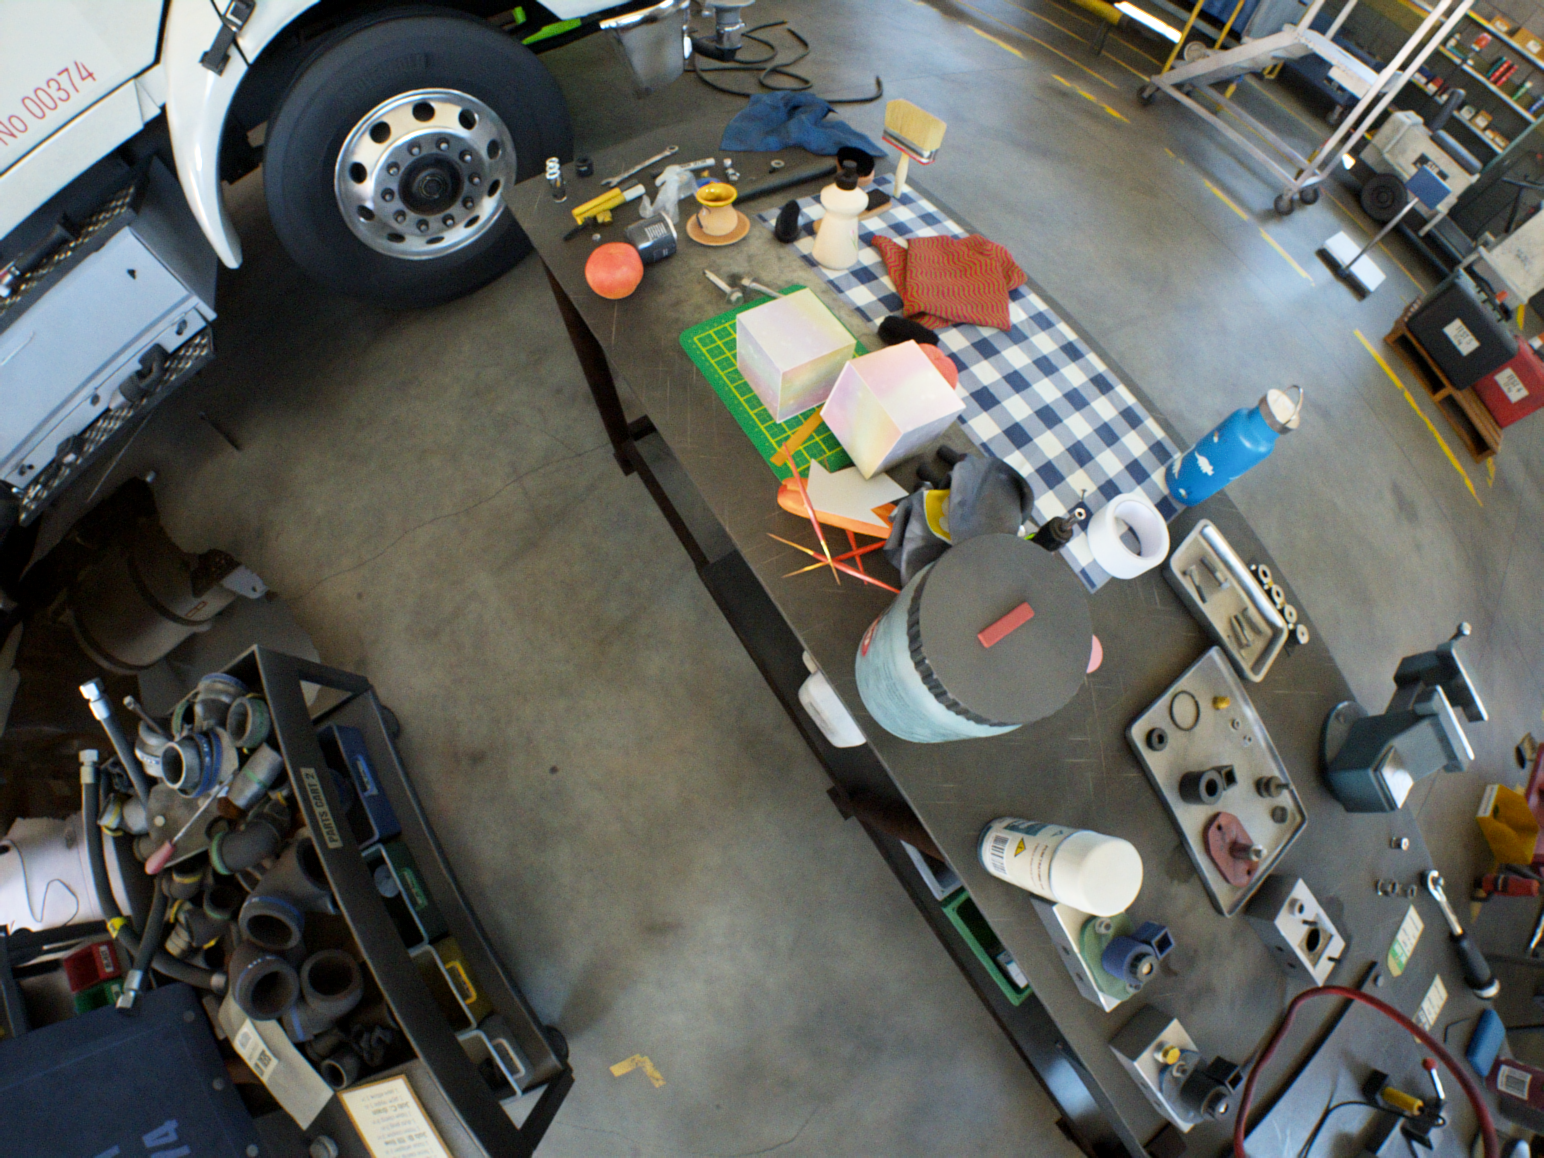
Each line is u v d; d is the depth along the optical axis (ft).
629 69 4.492
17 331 2.561
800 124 2.878
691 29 5.664
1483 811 3.794
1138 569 1.958
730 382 2.327
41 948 2.542
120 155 3.128
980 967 3.409
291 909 2.095
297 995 1.964
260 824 2.293
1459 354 5.473
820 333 2.006
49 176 2.131
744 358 2.204
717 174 2.882
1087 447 2.275
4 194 1.937
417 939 3.379
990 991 3.341
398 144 3.867
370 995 2.401
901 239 2.695
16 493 3.244
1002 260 2.615
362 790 3.473
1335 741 1.753
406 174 4.250
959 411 1.933
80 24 1.575
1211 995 1.492
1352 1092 1.207
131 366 3.753
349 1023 2.154
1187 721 1.861
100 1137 1.082
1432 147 6.369
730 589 4.352
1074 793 1.795
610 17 3.913
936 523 1.998
